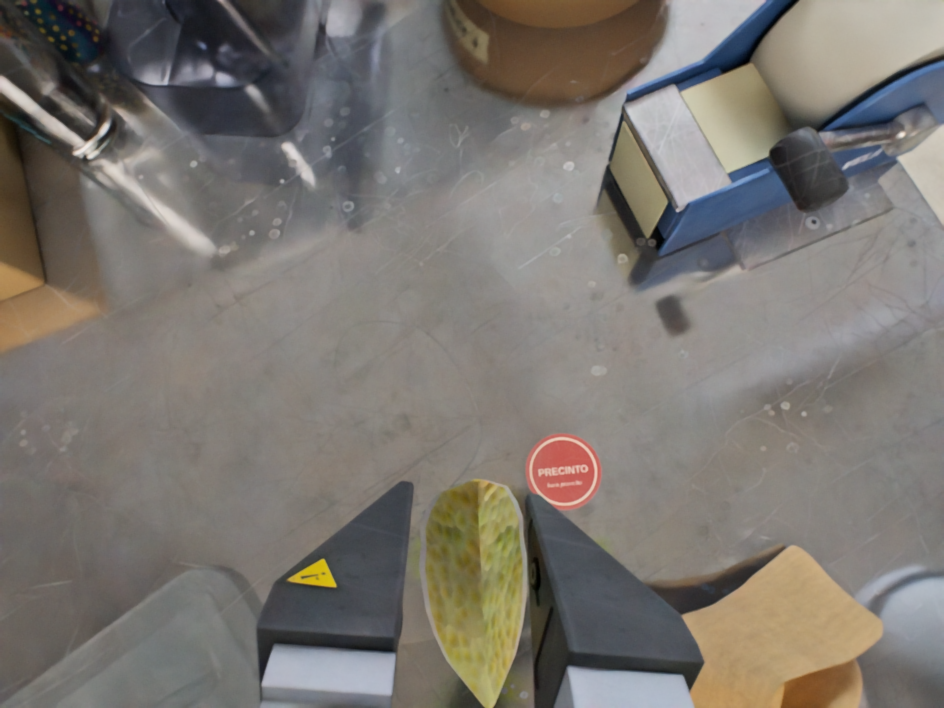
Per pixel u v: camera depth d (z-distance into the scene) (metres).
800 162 0.227
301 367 0.342
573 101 0.364
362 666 0.107
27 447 0.347
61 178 0.386
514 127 0.364
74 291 0.366
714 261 0.334
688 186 0.280
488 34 0.380
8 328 0.365
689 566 0.300
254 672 0.308
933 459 0.301
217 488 0.331
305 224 0.362
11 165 0.378
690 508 0.306
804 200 0.229
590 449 0.317
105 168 0.384
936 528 0.294
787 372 0.317
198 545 0.325
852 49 0.250
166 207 0.374
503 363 0.332
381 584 0.122
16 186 0.375
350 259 0.354
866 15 0.247
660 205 0.293
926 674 0.281
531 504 0.164
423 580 0.170
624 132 0.300
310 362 0.342
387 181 0.364
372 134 0.372
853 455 0.305
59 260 0.372
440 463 0.323
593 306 0.335
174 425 0.341
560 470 0.316
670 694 0.110
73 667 0.317
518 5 0.363
